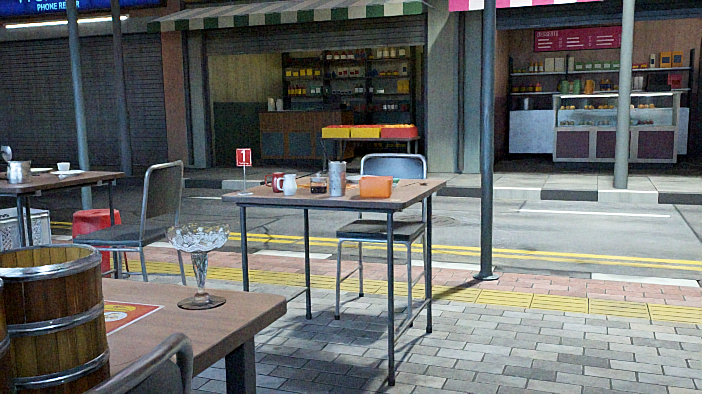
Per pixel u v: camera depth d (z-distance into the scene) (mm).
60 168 3734
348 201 2444
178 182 3407
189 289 1206
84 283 697
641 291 3757
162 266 4551
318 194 2629
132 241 3149
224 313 1060
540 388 2504
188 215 6695
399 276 4169
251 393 1132
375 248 4993
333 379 2619
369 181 2491
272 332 3177
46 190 3272
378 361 2794
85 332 700
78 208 7317
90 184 3554
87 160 5148
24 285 657
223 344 945
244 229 2688
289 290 3897
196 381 2623
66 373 684
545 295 3701
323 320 3338
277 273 4302
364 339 3055
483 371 2671
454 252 4810
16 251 755
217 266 4535
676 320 3248
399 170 3585
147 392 706
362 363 2776
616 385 2521
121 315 1057
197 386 2577
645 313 3365
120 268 3622
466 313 3414
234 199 2625
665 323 3212
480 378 2603
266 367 2748
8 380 619
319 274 4257
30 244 3990
